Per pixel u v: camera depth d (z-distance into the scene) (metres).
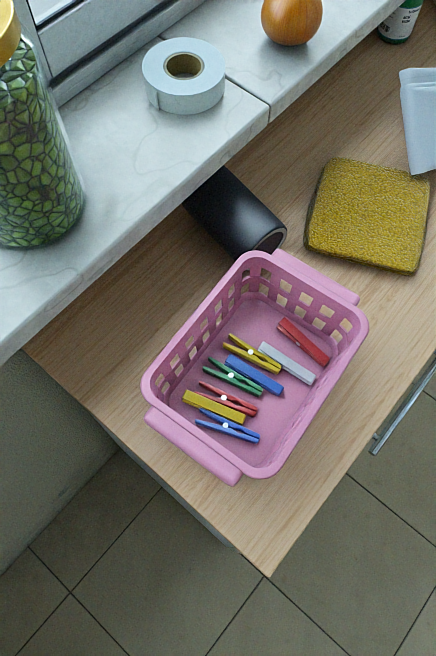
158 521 1.251
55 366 0.574
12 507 0.971
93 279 0.477
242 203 0.582
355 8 0.612
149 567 1.209
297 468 0.531
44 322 0.456
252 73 0.563
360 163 0.678
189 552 1.224
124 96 0.545
